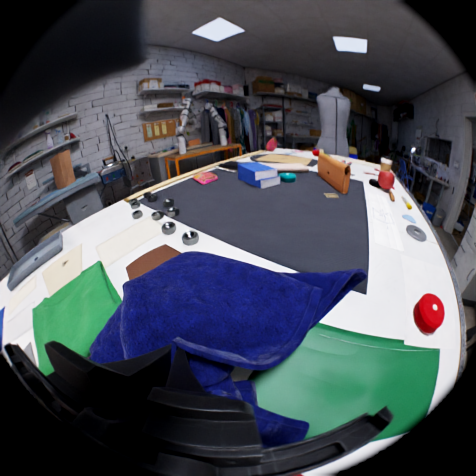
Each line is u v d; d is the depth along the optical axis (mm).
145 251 273
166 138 2400
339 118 1133
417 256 191
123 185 1912
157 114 2115
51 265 215
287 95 3523
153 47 1476
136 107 1799
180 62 1981
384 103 4155
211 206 412
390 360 80
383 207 358
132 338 83
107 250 273
